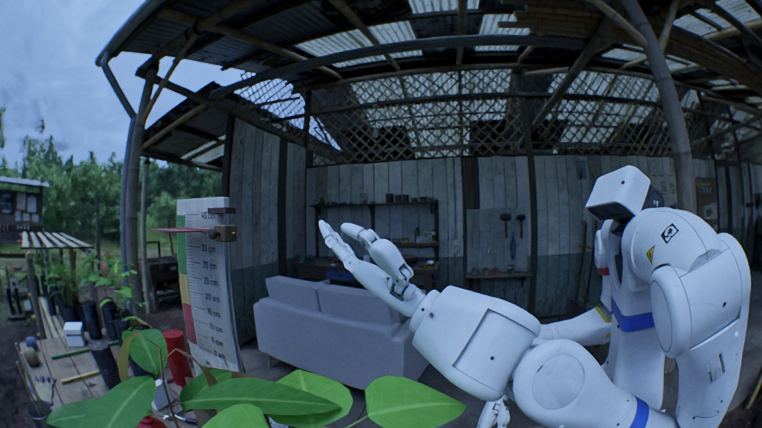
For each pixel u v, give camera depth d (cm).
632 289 25.9
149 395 13.9
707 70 162.2
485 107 465.3
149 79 150.8
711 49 74.1
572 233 302.9
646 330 25.2
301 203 393.9
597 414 14.9
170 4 111.1
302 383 26.5
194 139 350.7
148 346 24.2
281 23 206.3
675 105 61.9
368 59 363.7
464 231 342.4
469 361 22.4
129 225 142.5
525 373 19.2
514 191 328.0
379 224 372.4
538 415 16.8
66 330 53.0
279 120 322.8
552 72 223.3
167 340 60.1
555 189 312.9
